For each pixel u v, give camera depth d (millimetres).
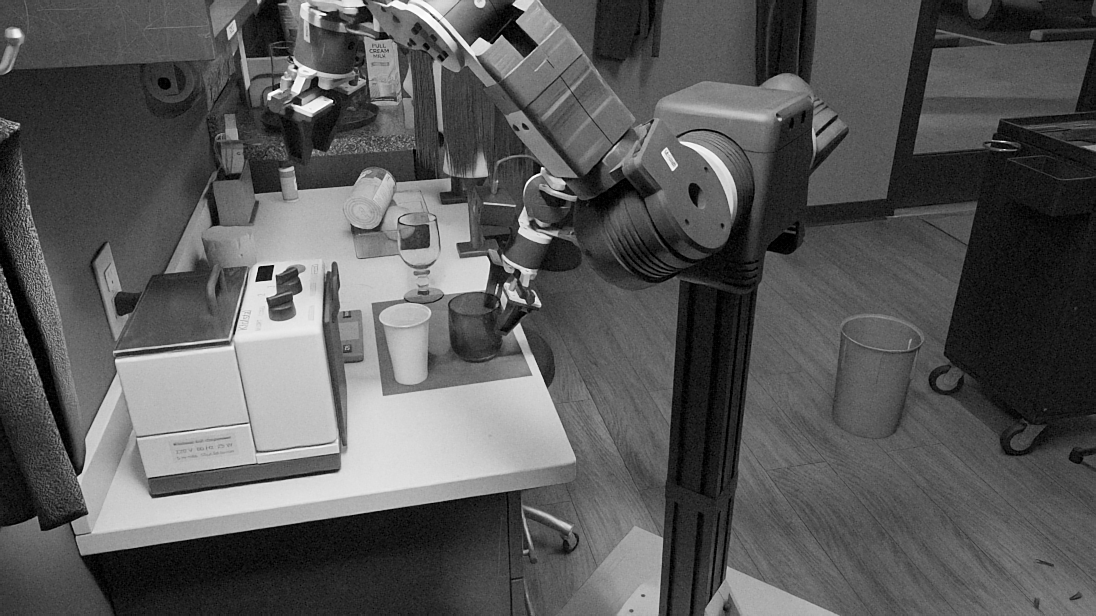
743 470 2241
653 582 1250
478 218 1095
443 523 1024
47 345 604
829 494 2147
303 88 767
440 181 1972
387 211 1599
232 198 1689
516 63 580
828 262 3485
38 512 598
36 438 579
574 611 1202
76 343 957
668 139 642
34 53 706
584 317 3066
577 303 3172
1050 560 1924
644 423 2447
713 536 939
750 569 1913
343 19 764
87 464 901
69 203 982
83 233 1018
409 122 2020
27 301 582
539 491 2175
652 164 616
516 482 982
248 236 1500
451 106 1357
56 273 920
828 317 3036
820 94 3592
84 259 1012
